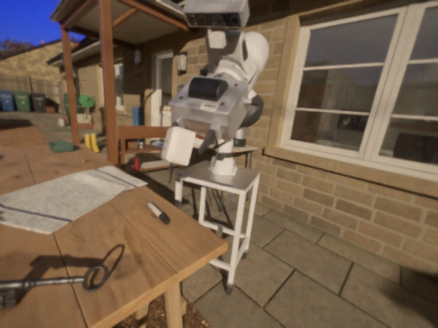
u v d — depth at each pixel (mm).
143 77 4199
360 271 1540
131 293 369
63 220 555
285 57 2078
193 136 277
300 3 1911
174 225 594
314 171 2035
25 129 5784
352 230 1869
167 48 3505
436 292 1414
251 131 2499
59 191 718
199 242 530
